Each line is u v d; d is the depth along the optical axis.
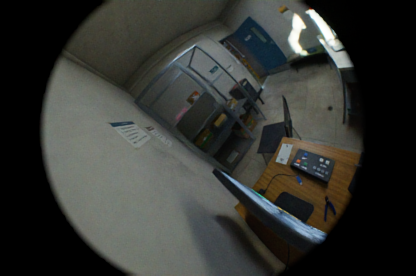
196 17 1.278
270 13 0.715
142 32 0.812
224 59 2.088
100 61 0.576
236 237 0.203
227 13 1.418
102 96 0.431
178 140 1.411
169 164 0.513
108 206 0.087
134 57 1.190
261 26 1.303
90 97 0.275
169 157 0.605
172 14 0.824
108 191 0.117
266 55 2.044
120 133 0.359
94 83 0.406
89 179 0.090
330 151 0.176
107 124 0.308
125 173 0.213
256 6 0.730
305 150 0.317
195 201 0.341
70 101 0.109
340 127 0.309
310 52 0.716
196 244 0.129
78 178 0.061
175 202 0.264
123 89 1.323
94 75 0.487
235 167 1.634
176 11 0.792
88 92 0.272
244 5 0.877
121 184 0.168
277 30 1.090
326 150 0.202
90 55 0.340
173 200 0.267
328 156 0.179
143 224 0.115
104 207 0.077
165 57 1.698
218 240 0.169
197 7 0.913
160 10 0.583
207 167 1.123
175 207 0.240
